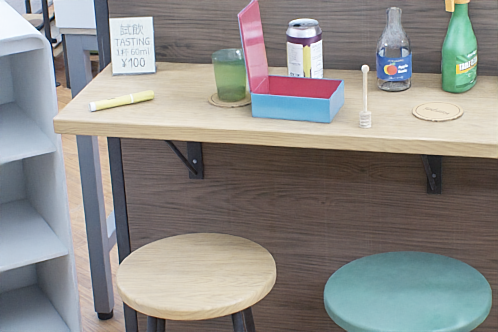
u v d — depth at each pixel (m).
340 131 2.262
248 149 2.665
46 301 3.516
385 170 2.613
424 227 2.641
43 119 3.174
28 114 3.302
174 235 2.784
